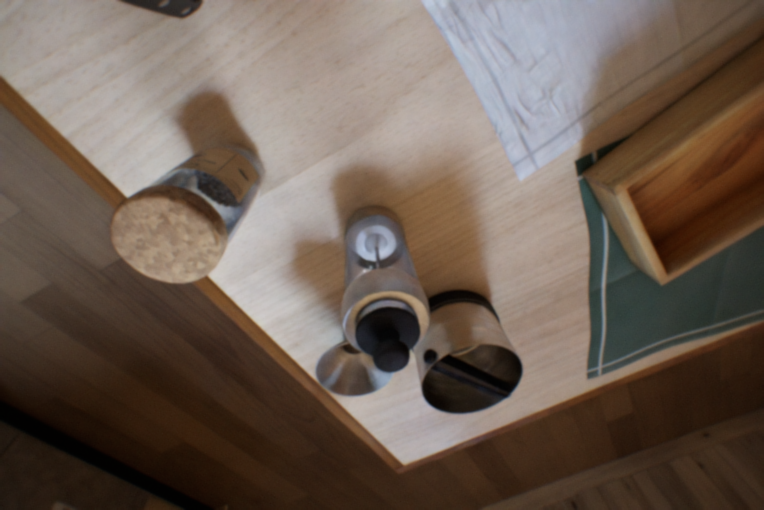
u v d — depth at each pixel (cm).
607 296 43.8
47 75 26.0
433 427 54.3
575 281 42.0
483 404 39.1
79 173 29.7
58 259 112.2
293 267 36.8
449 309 38.1
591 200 36.5
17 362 131.5
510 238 37.8
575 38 28.5
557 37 28.3
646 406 194.2
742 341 173.2
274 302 38.8
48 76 26.0
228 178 23.6
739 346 175.0
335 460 188.1
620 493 209.0
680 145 28.7
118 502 153.4
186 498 188.4
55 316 123.0
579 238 38.8
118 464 167.0
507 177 34.2
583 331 46.8
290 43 26.6
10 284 114.9
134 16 24.8
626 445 214.2
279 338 41.6
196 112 28.3
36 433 145.4
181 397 150.6
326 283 38.2
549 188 35.3
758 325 50.2
